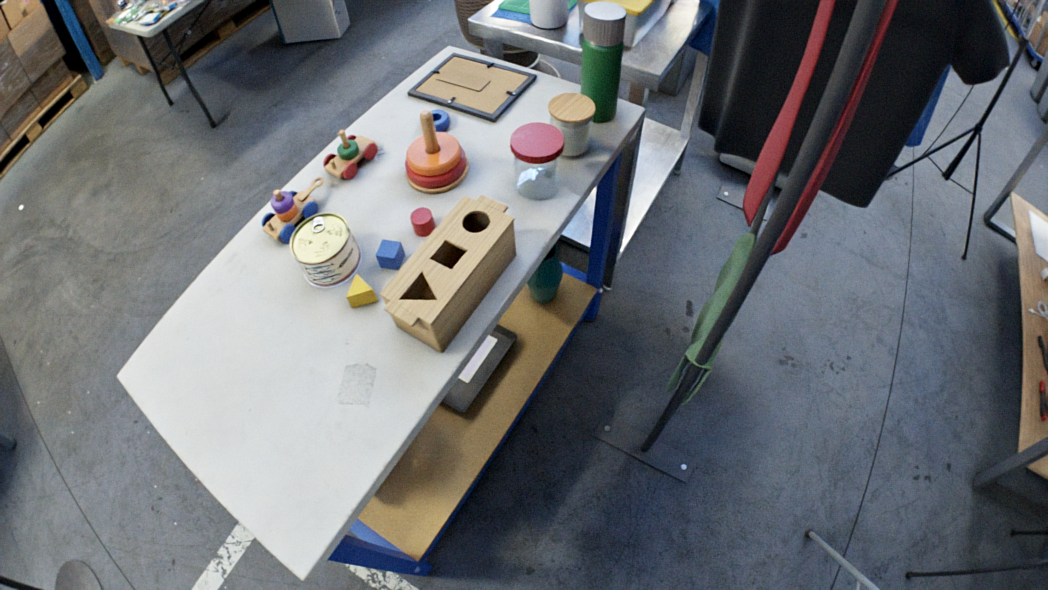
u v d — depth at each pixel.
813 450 1.439
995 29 0.586
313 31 2.794
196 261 1.919
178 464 1.435
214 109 2.533
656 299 1.772
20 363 1.619
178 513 1.338
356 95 2.485
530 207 0.892
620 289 1.798
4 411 1.471
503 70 1.112
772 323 1.703
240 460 0.646
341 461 0.651
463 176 0.924
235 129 2.404
